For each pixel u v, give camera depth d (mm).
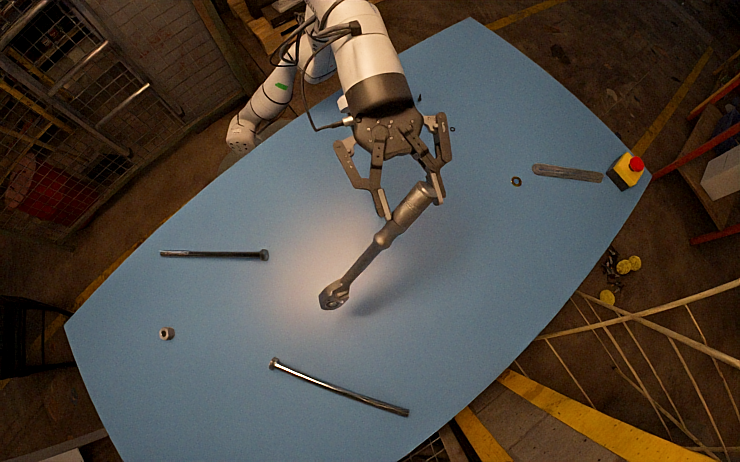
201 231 614
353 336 539
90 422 1094
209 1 973
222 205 631
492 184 619
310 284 572
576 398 1089
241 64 1366
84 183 1416
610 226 578
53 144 1713
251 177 648
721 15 2124
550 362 1153
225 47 1186
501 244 579
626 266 1192
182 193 1481
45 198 1101
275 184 639
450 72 717
